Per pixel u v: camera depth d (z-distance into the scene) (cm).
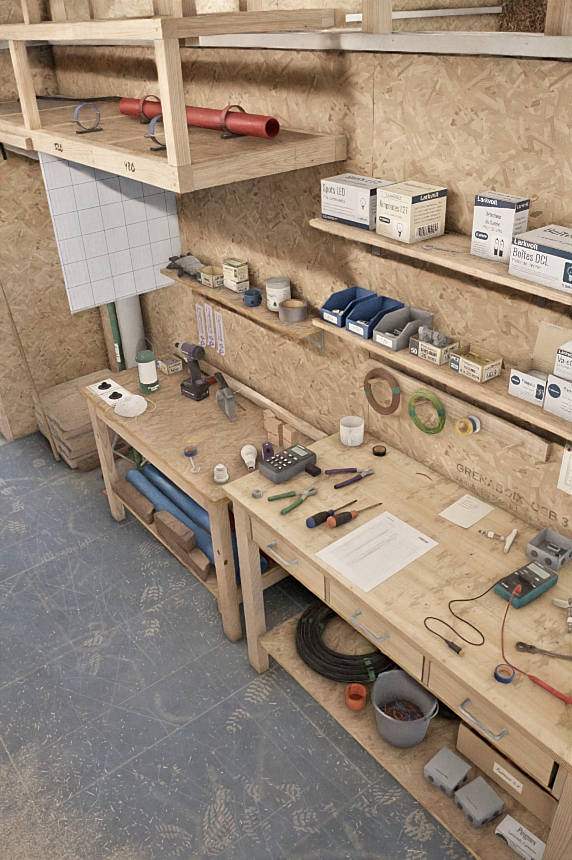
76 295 296.5
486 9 526.8
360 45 195.0
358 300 222.5
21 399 425.1
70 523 360.5
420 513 218.8
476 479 224.5
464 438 222.3
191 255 309.6
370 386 245.0
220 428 288.5
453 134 185.0
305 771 239.2
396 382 234.1
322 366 269.2
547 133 164.0
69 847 219.6
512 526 211.5
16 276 394.2
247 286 282.5
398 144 201.0
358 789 232.7
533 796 199.6
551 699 159.3
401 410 241.7
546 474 201.1
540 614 181.3
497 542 205.7
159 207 304.1
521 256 161.2
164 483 340.9
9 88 353.8
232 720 257.7
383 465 241.8
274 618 299.7
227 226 286.9
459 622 180.4
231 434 284.2
